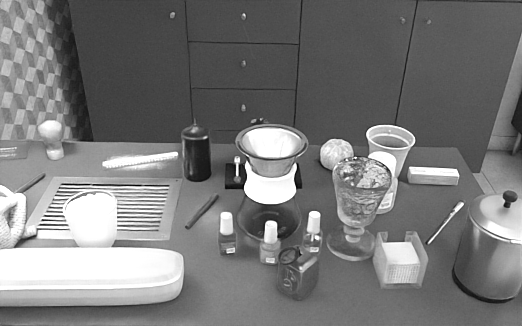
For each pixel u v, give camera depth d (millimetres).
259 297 775
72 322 728
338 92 2077
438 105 2114
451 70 2032
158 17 1904
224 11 1895
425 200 990
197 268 823
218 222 919
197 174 1008
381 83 2058
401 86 2077
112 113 2116
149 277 733
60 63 2074
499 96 2096
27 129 1781
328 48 1977
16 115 1698
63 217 918
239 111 2118
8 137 1645
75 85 2249
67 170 1043
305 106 2109
